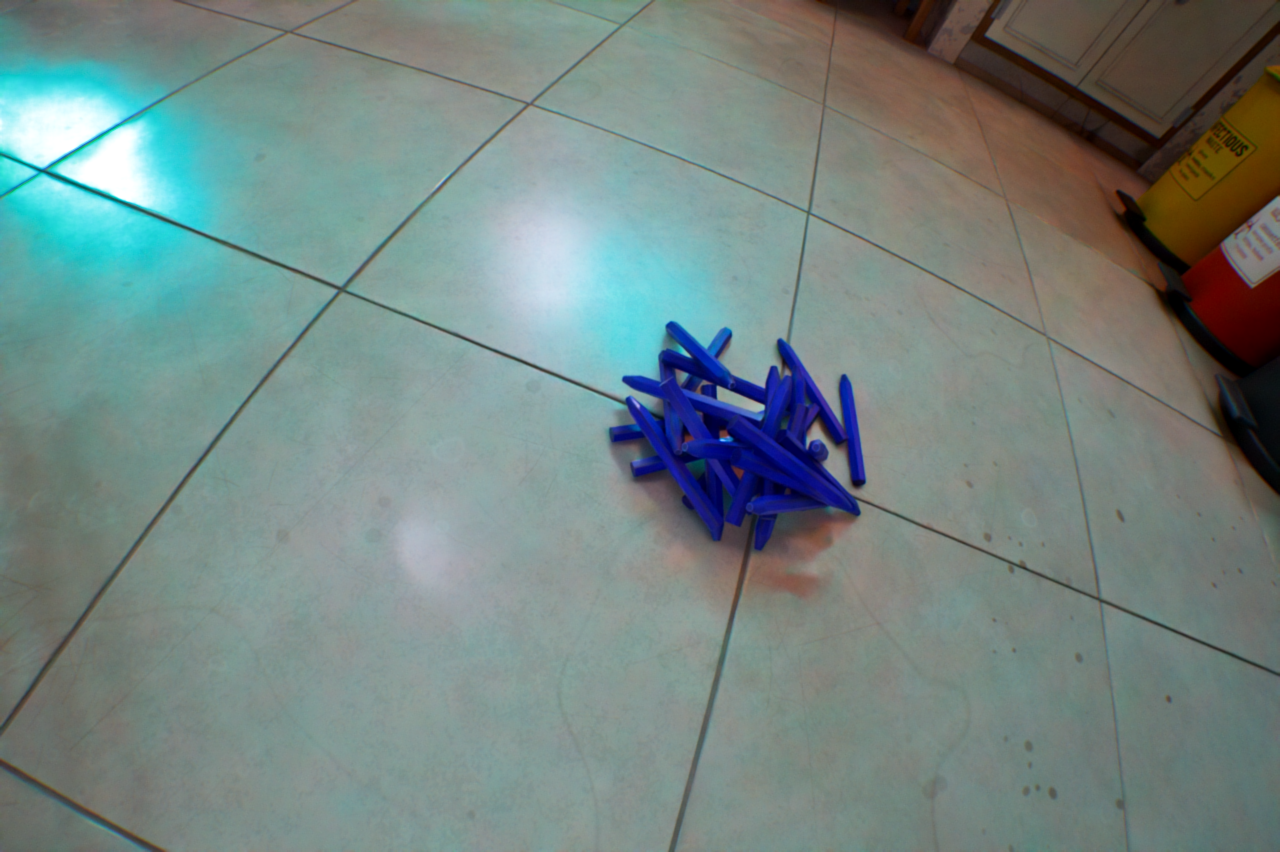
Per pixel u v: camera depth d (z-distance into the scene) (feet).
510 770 0.986
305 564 1.086
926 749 1.189
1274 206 2.455
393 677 1.021
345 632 1.040
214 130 1.708
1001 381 2.009
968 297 2.264
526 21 2.696
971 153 3.288
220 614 0.985
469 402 1.392
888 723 1.205
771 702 1.176
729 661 1.207
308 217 1.588
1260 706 1.501
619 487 1.372
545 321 1.588
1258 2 3.265
